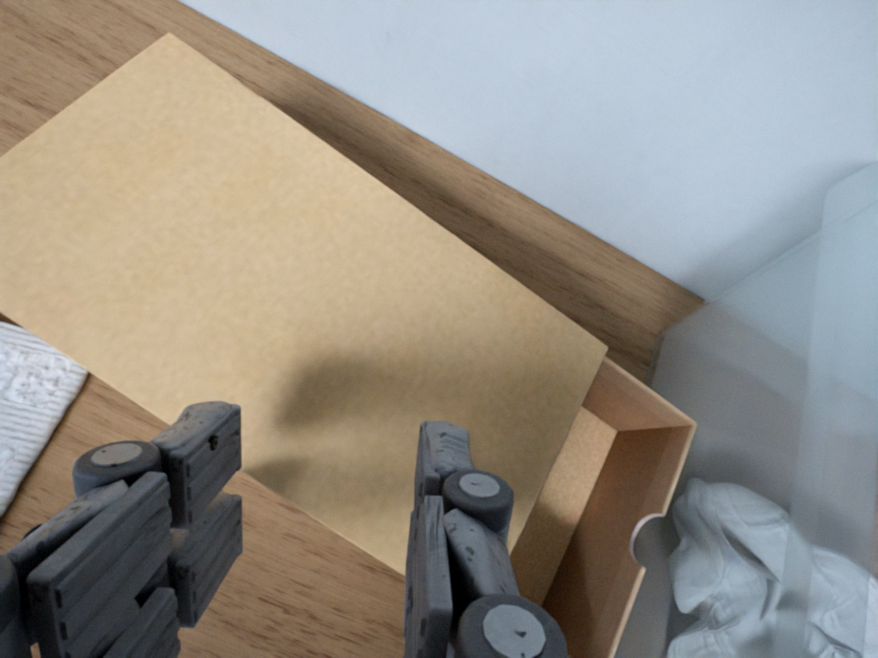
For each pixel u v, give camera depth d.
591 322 0.261
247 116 0.169
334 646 0.184
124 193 0.150
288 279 0.158
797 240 0.223
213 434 0.104
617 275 0.275
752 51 0.160
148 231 0.149
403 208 0.177
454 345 0.168
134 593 0.079
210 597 0.109
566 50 0.188
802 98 0.166
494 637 0.057
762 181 0.203
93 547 0.067
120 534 0.072
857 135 0.169
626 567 0.176
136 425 0.186
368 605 0.192
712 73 0.172
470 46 0.204
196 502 0.098
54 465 0.175
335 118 0.252
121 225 0.147
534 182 0.263
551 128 0.225
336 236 0.167
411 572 0.107
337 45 0.233
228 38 0.247
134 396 0.135
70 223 0.142
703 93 0.180
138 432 0.186
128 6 0.236
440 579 0.067
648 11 0.162
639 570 0.169
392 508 0.147
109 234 0.145
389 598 0.195
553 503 0.221
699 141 0.199
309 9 0.220
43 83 0.213
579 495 0.226
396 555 0.144
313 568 0.190
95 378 0.187
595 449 0.235
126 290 0.142
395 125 0.261
